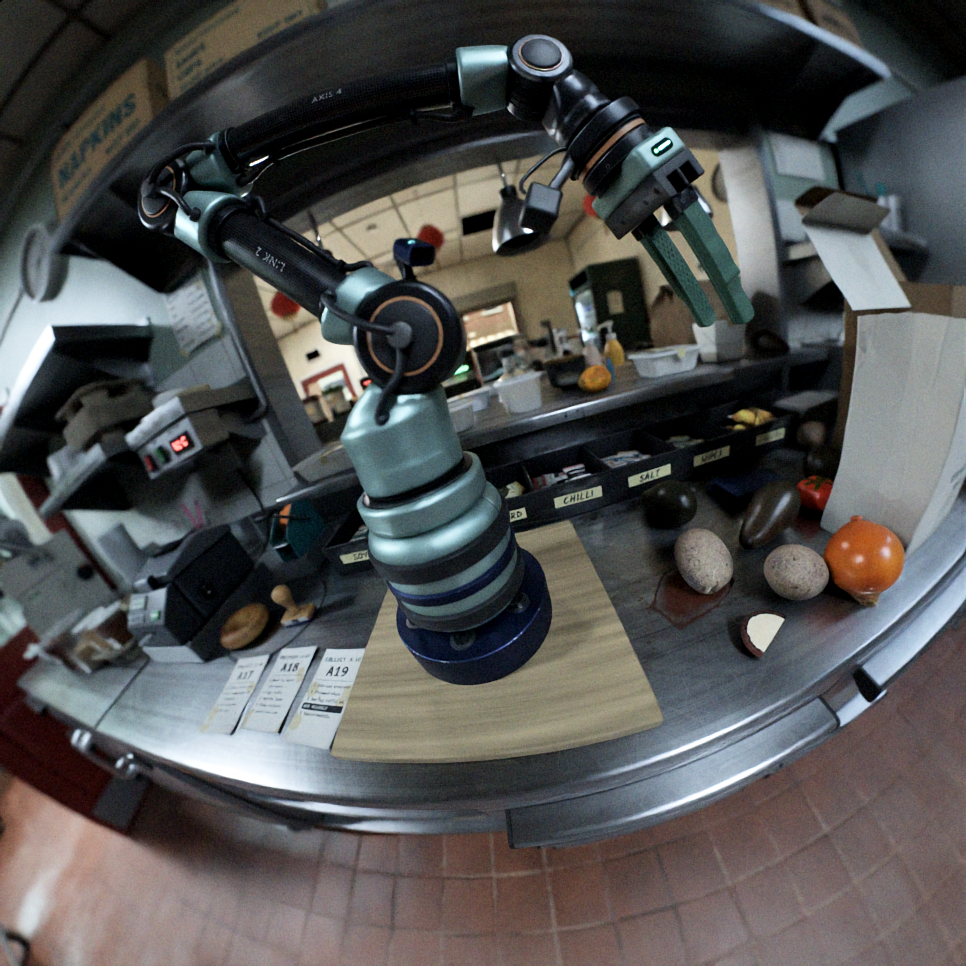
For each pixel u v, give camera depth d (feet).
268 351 2.262
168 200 0.348
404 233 8.518
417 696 0.795
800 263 1.708
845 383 1.011
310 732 0.770
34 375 0.961
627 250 8.692
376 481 0.646
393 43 0.763
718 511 1.203
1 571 1.022
